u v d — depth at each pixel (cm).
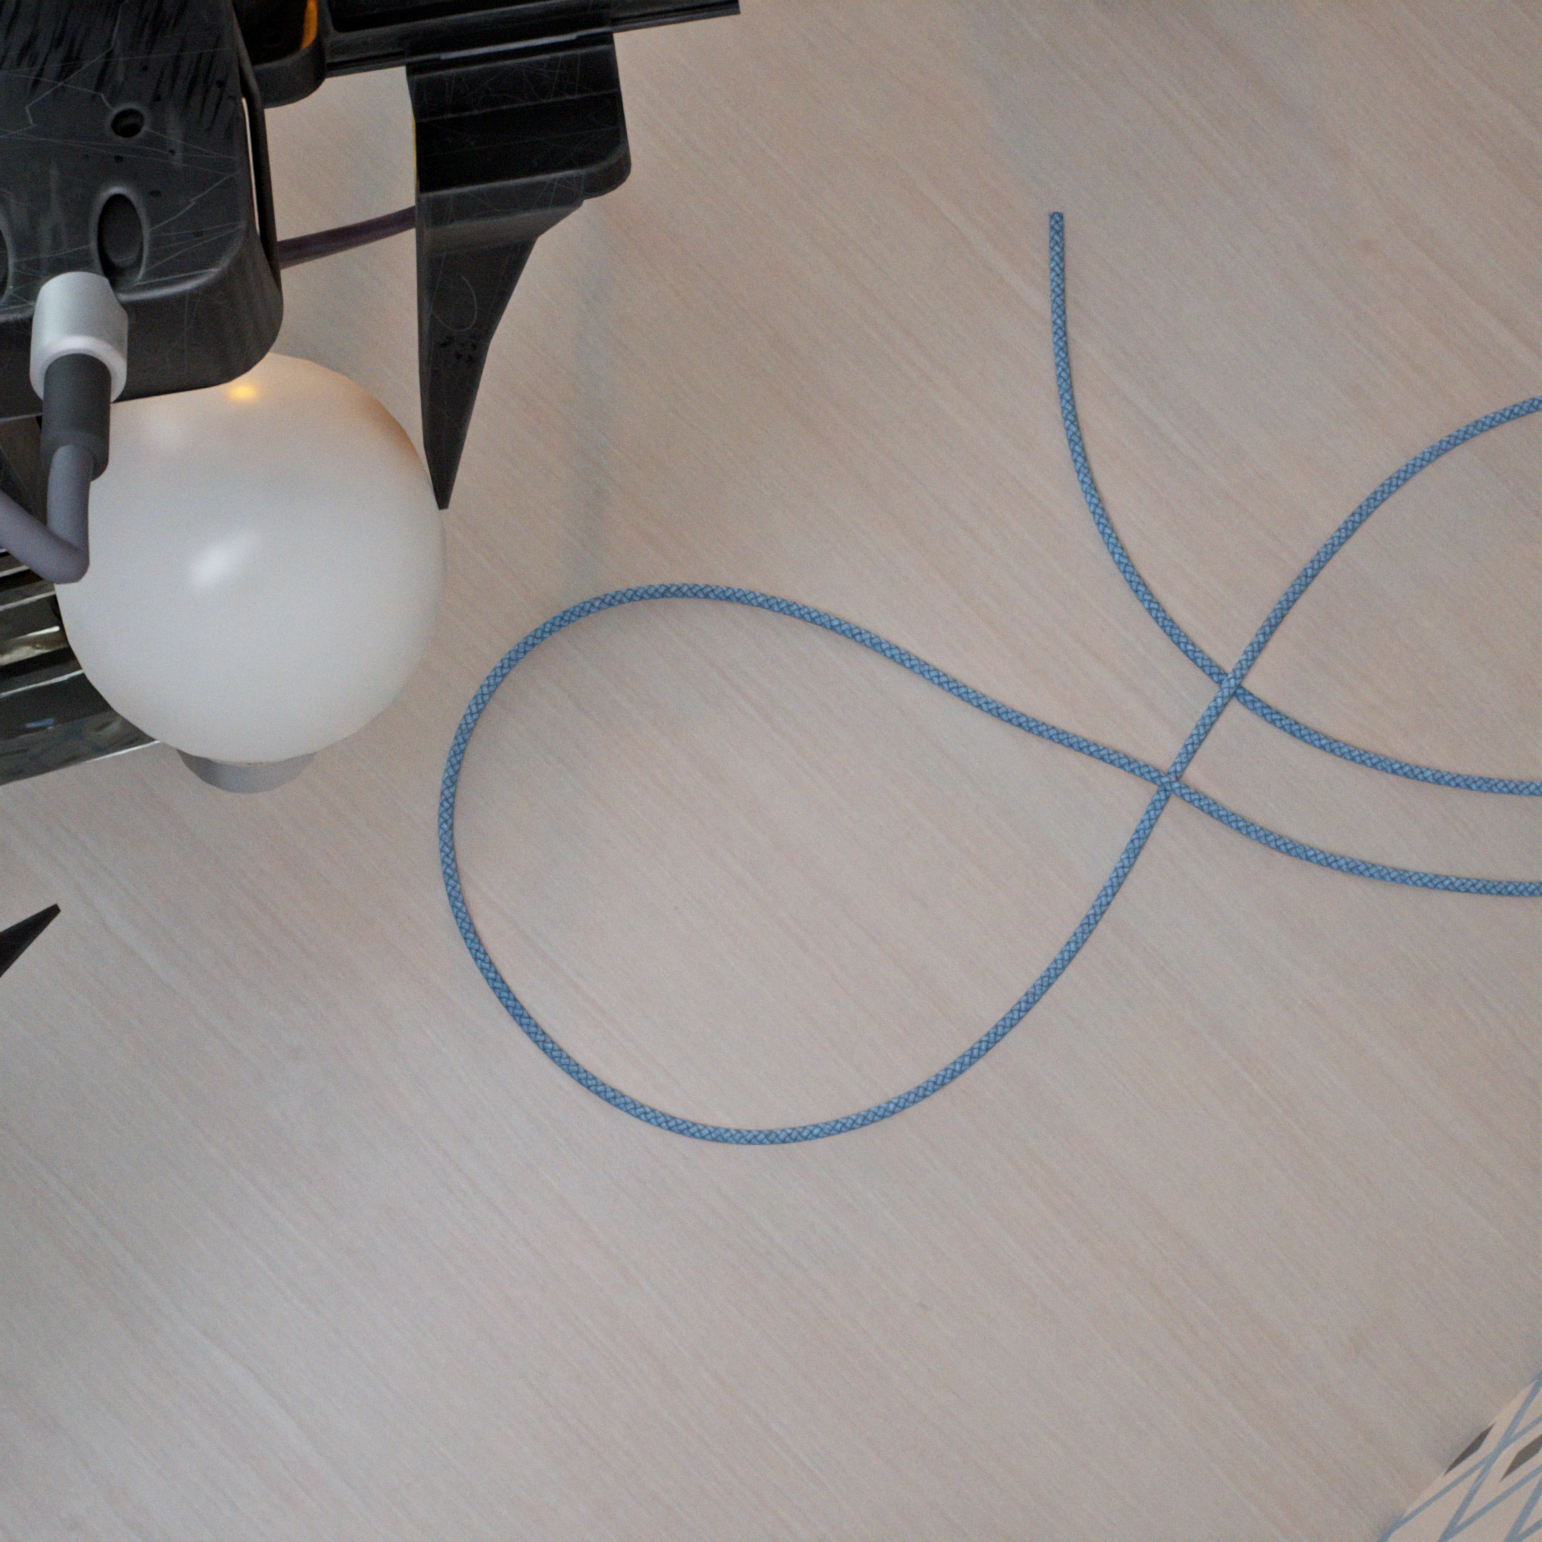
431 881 89.0
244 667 58.0
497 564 90.1
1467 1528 80.6
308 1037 88.4
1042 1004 88.8
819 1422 87.2
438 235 54.8
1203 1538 86.9
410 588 58.9
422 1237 87.7
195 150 46.2
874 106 92.0
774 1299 87.6
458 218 54.1
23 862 88.9
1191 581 90.4
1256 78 92.3
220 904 88.8
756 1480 87.0
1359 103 92.3
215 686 58.2
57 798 89.1
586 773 89.4
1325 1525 87.0
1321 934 89.1
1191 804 89.1
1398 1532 85.8
